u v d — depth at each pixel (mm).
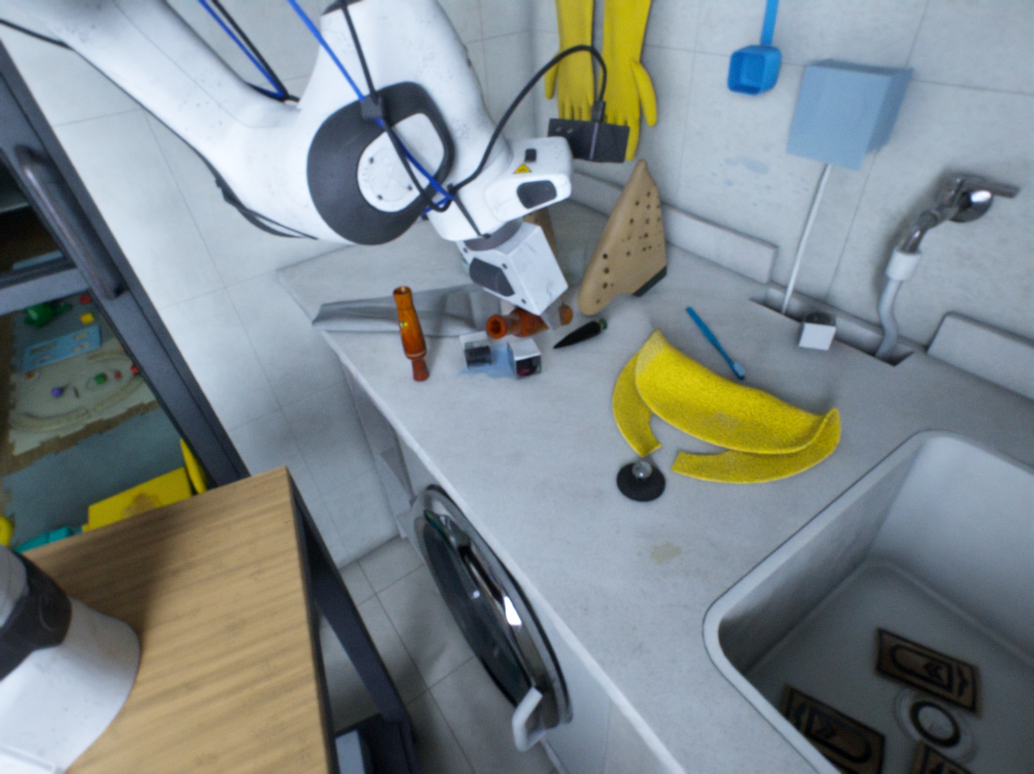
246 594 566
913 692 634
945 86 615
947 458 637
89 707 469
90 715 470
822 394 689
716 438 638
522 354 737
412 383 767
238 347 1091
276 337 1126
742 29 769
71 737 458
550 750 1126
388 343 844
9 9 707
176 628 544
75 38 323
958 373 699
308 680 496
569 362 775
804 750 410
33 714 432
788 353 754
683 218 968
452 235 470
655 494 586
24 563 446
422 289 960
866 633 688
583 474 621
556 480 617
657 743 425
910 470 650
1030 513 593
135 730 477
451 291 945
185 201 917
